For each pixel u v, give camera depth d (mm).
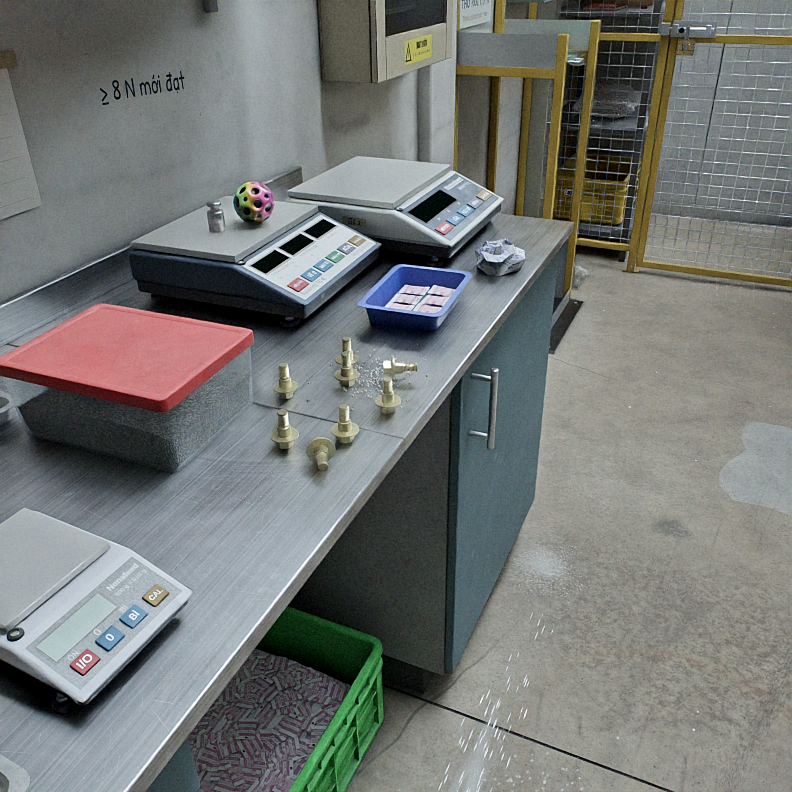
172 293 1260
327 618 1616
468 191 1575
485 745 1502
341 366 1021
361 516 1422
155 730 582
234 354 914
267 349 1131
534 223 1612
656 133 3290
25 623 612
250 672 1526
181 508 813
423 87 2387
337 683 1507
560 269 3290
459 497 1309
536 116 3468
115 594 648
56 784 546
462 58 2542
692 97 4046
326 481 849
